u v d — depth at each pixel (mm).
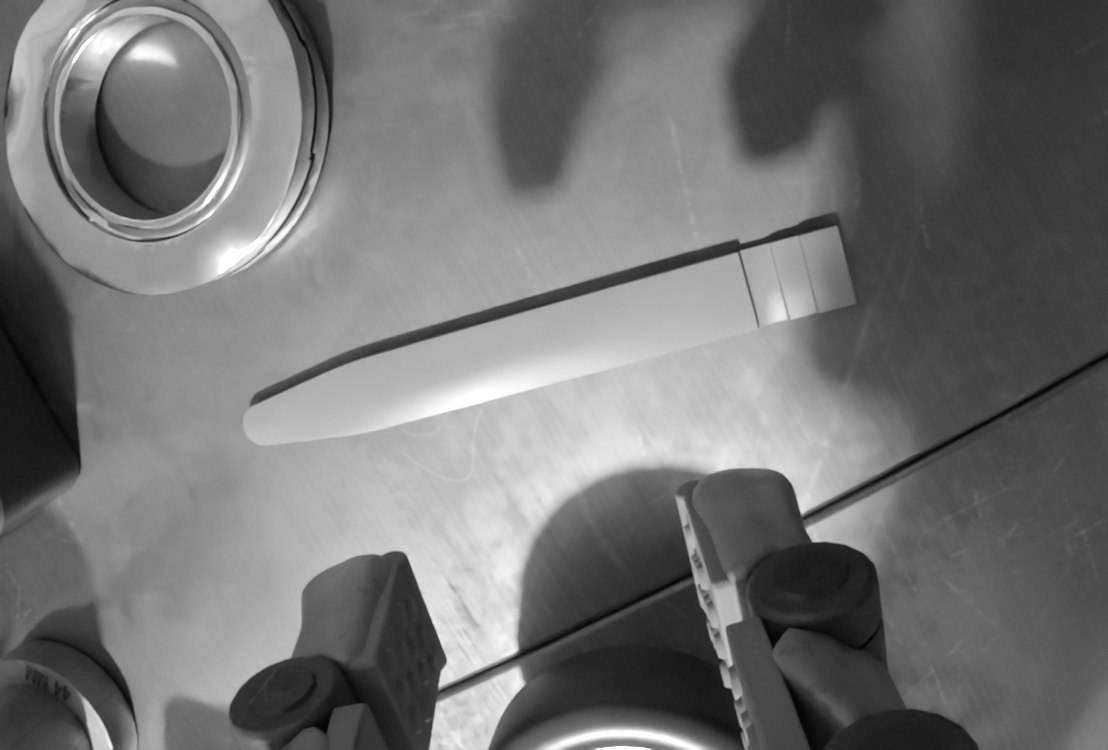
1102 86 171
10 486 195
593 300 191
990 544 194
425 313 201
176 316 209
